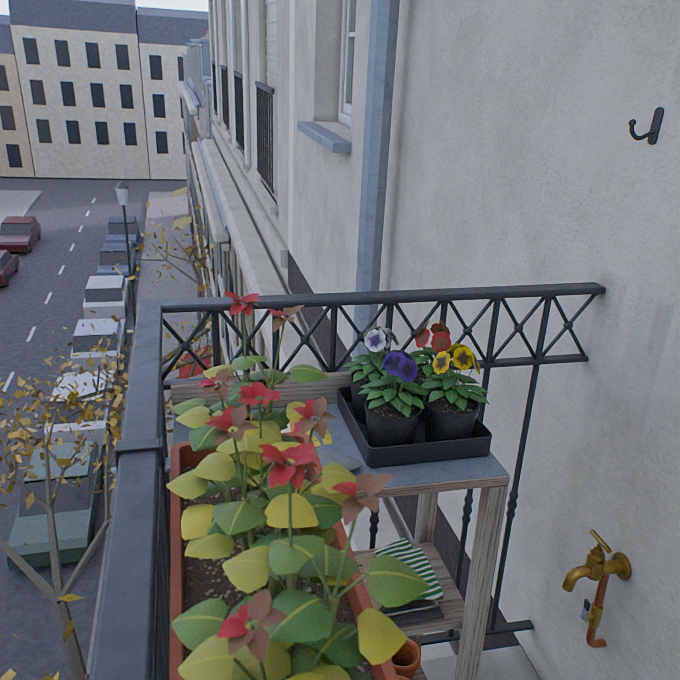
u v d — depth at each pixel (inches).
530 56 61.56
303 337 48.68
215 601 19.32
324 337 158.21
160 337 40.07
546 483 62.53
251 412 47.97
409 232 95.55
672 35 44.66
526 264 63.80
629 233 49.30
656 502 48.17
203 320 46.51
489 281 71.57
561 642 61.96
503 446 70.55
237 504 21.71
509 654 68.57
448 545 87.65
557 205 58.21
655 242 46.75
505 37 65.91
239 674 17.32
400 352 41.39
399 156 98.11
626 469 51.12
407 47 92.64
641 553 50.15
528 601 67.47
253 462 27.52
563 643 61.63
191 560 26.98
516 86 64.19
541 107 60.06
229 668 16.50
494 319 51.68
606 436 53.23
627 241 49.55
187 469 32.71
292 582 18.41
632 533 50.97
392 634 18.15
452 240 80.66
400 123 96.96
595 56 52.41
